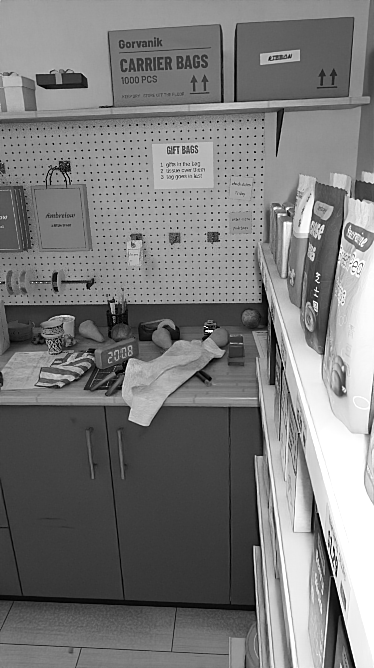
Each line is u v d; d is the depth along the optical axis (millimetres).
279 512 727
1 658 1697
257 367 1186
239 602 1732
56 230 1776
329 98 1456
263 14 1634
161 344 1769
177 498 1599
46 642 1745
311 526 699
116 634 1764
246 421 1482
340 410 407
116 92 1510
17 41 1719
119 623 1804
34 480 1619
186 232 1860
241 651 1539
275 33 1421
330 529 316
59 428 1542
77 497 1629
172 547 1671
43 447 1571
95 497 1624
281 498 755
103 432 1535
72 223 1763
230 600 1756
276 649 833
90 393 1495
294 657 520
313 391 466
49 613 1853
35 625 1809
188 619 1809
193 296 1945
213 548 1659
